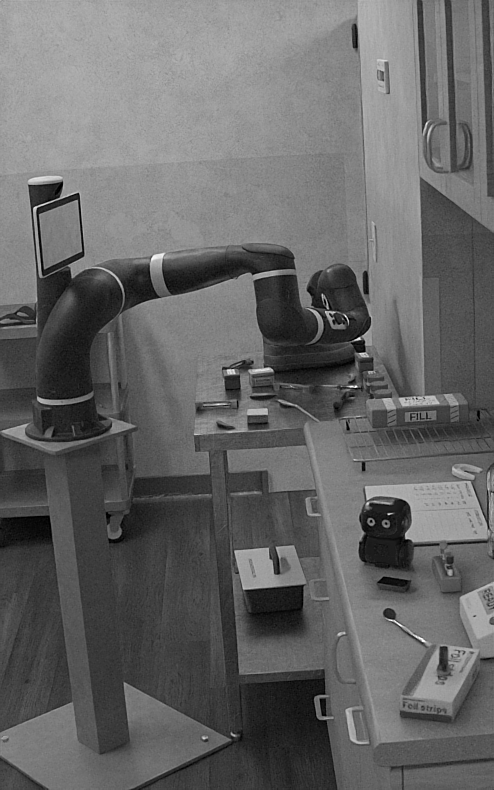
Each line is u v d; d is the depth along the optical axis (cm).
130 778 323.4
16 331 453.4
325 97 479.7
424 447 285.3
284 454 517.0
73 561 321.0
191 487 518.5
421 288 302.8
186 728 346.4
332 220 492.4
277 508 504.0
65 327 301.6
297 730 344.7
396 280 348.9
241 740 341.3
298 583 367.9
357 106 480.9
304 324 310.9
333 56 475.6
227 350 504.8
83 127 479.9
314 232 493.4
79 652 329.7
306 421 321.6
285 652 346.2
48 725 350.8
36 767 329.9
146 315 500.1
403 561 222.2
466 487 258.0
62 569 326.0
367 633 201.4
